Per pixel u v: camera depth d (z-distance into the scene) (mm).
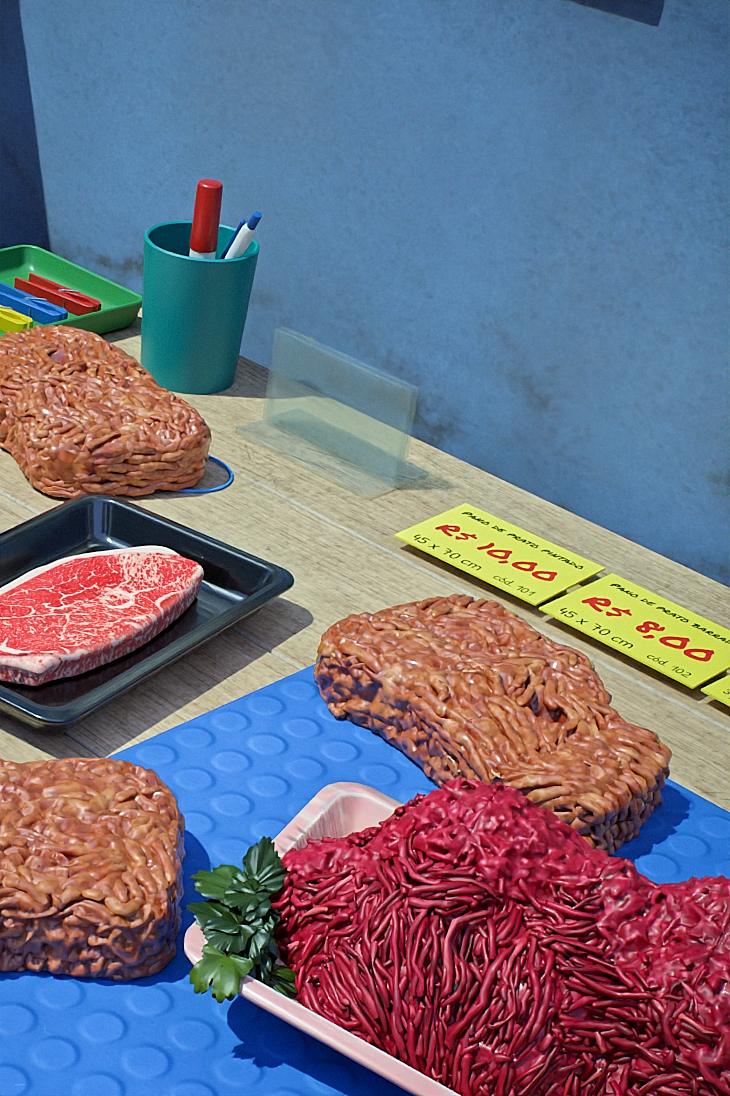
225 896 800
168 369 1349
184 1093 770
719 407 1196
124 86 1478
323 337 1406
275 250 1416
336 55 1329
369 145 1330
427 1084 747
